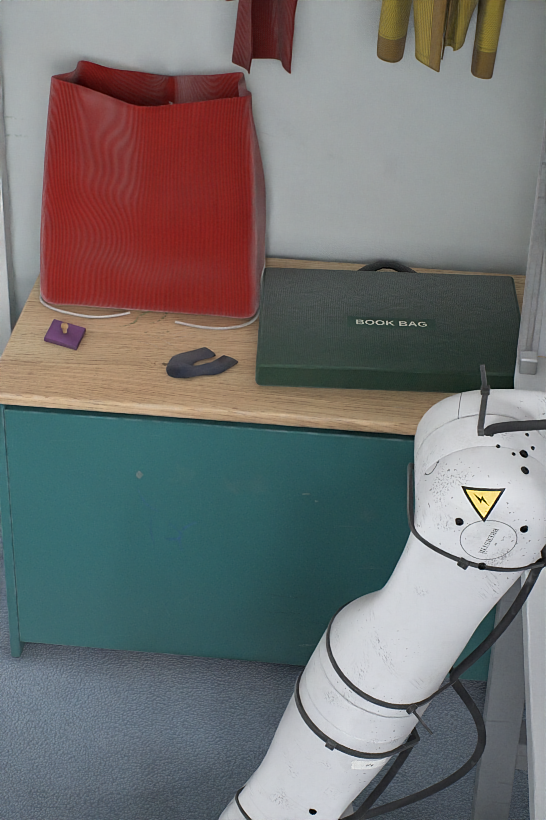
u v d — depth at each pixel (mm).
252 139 2271
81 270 2378
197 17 2412
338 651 1214
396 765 1305
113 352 2310
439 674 1203
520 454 1089
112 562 2365
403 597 1145
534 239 1717
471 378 2229
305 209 2556
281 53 2387
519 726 2023
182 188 2282
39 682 2433
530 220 2529
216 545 2331
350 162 2508
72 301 2406
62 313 2395
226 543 2328
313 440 2224
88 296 2397
